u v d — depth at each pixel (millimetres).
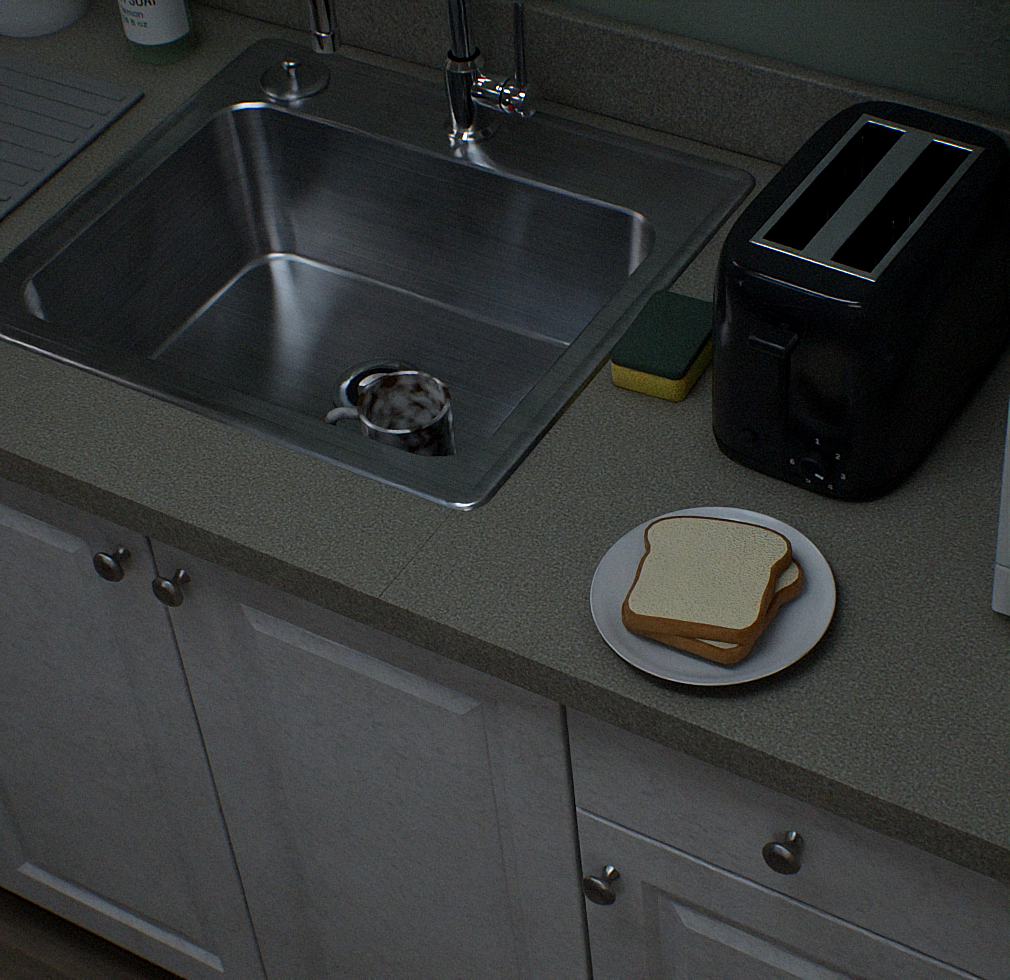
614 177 2114
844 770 1603
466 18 2096
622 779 1785
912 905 1687
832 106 2034
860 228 1732
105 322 2185
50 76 2302
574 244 2136
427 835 2004
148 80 2296
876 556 1747
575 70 2170
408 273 2278
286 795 2106
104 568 1948
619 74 2143
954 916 1668
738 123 2104
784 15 2024
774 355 1727
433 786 1946
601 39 2128
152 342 2252
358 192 2249
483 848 1969
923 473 1807
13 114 2262
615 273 2129
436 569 1775
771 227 1736
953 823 1563
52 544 2030
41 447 1914
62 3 2363
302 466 1871
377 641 1846
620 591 1728
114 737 2206
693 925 1869
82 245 2129
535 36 2169
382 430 2005
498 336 2234
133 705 2154
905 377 1722
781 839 1722
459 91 2137
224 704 2047
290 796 2097
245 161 2284
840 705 1645
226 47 2328
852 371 1699
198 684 2049
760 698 1656
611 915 1923
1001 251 1803
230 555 1832
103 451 1904
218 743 2099
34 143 2223
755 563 1695
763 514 1760
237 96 2259
